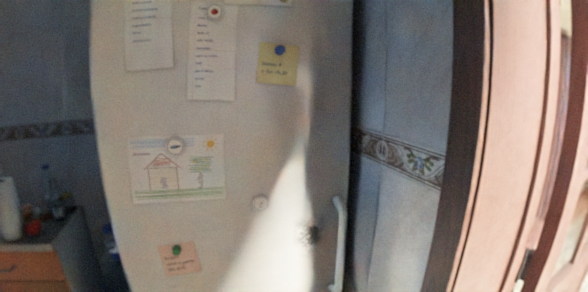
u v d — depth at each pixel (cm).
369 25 63.8
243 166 62.3
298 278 74.0
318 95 64.7
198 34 53.1
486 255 44.3
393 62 57.0
